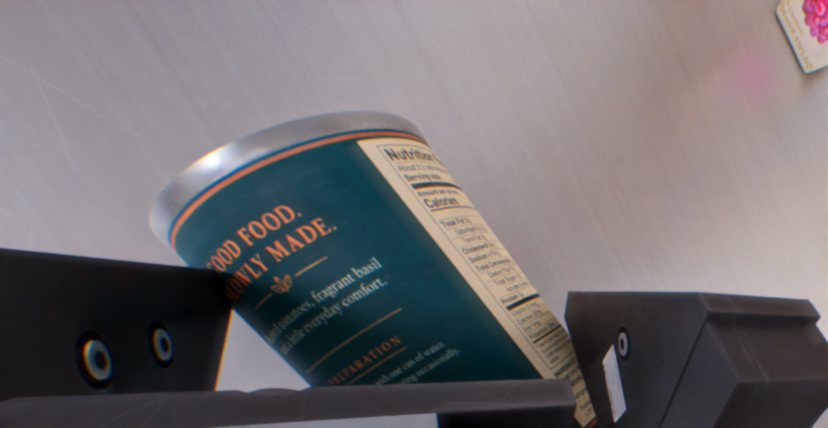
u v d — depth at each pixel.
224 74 0.146
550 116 0.204
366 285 0.113
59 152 0.127
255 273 0.109
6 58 0.122
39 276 0.059
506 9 0.195
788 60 0.291
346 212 0.110
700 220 0.249
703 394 0.083
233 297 0.114
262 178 0.103
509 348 0.131
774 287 0.279
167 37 0.139
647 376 0.103
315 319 0.113
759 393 0.078
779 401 0.083
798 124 0.295
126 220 0.133
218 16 0.145
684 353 0.087
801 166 0.295
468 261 0.128
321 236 0.109
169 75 0.139
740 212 0.265
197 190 0.102
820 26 0.272
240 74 0.148
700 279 0.248
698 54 0.251
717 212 0.256
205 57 0.143
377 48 0.169
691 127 0.247
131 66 0.134
